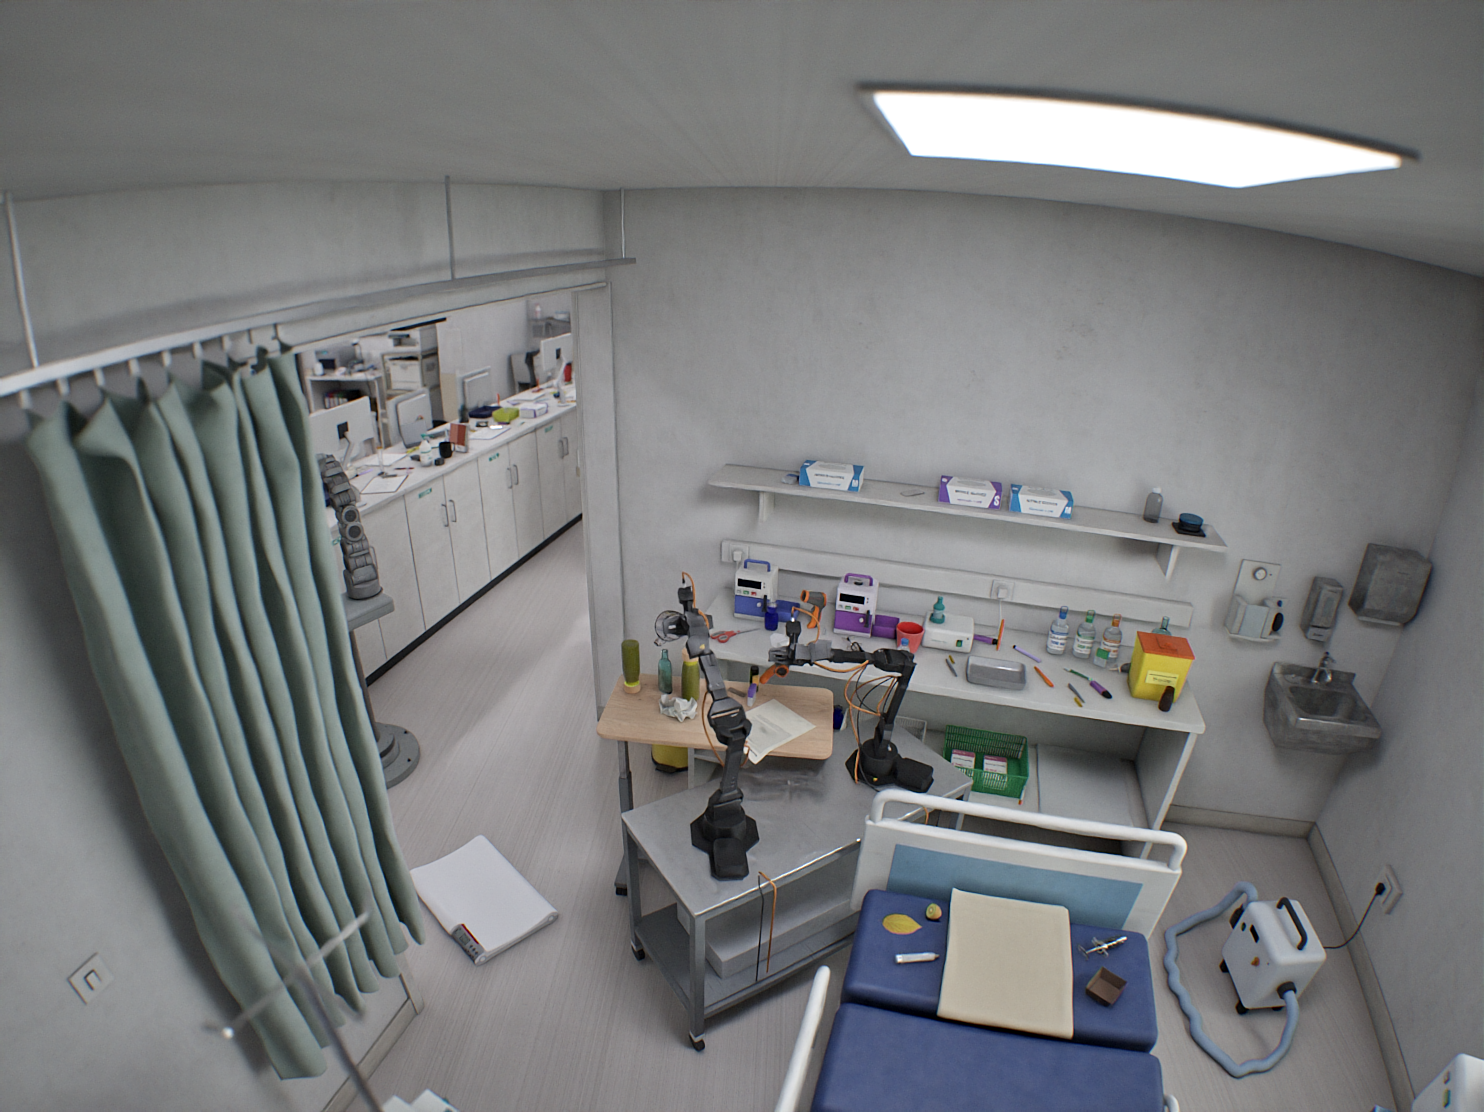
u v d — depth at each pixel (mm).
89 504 998
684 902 2043
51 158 690
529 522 5804
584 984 2552
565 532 6466
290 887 1565
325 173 1430
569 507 6398
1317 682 2621
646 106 930
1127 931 1897
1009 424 2776
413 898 2029
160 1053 1379
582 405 3323
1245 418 2436
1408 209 936
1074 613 2973
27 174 741
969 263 2591
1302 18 323
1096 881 1938
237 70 525
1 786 1054
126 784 1324
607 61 658
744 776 2530
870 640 3028
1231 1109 1866
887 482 3020
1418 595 2281
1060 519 2659
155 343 1125
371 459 4899
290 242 1551
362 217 1749
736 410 3132
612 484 3432
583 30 542
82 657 1215
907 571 3106
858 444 3016
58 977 1146
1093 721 3125
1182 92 584
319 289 1668
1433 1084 1060
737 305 2951
